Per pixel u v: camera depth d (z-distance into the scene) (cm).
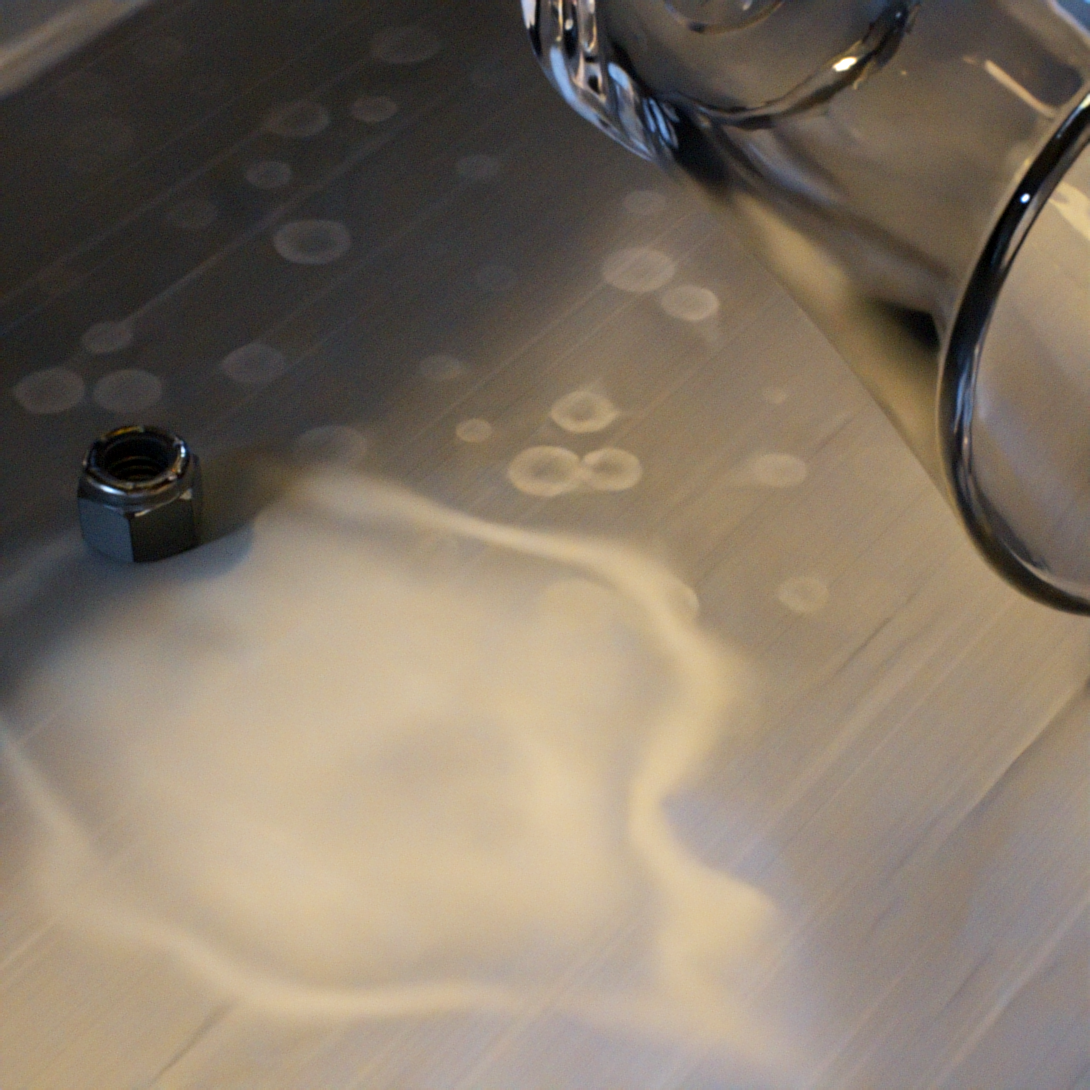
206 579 35.2
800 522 36.1
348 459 37.0
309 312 39.3
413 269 40.1
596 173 41.8
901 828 32.2
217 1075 29.6
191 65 44.0
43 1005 30.3
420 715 33.4
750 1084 29.5
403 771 32.8
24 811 32.4
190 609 34.8
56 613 34.8
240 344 38.8
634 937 31.0
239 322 39.2
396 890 31.4
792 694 33.8
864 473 36.8
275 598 34.9
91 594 35.1
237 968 30.6
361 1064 29.7
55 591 35.1
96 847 32.0
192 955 30.7
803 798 32.5
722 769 32.9
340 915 31.1
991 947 30.9
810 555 35.6
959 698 33.8
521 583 35.2
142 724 33.3
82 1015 30.2
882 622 34.7
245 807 32.3
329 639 34.4
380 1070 29.7
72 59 44.0
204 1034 30.0
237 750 33.1
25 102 43.2
